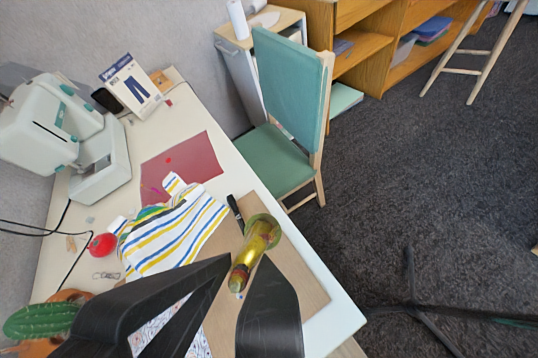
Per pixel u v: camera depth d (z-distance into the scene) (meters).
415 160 1.205
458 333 0.773
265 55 0.669
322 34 0.954
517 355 0.707
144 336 0.380
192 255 0.445
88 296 0.386
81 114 0.679
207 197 0.524
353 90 1.643
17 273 0.516
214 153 0.622
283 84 0.653
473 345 0.746
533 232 0.878
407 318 0.834
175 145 0.700
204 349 0.343
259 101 1.145
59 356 0.056
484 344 0.740
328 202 1.206
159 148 0.717
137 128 0.839
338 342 0.307
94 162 0.641
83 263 0.523
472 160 1.116
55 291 0.498
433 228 0.987
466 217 0.975
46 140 0.471
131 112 0.932
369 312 0.828
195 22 1.072
